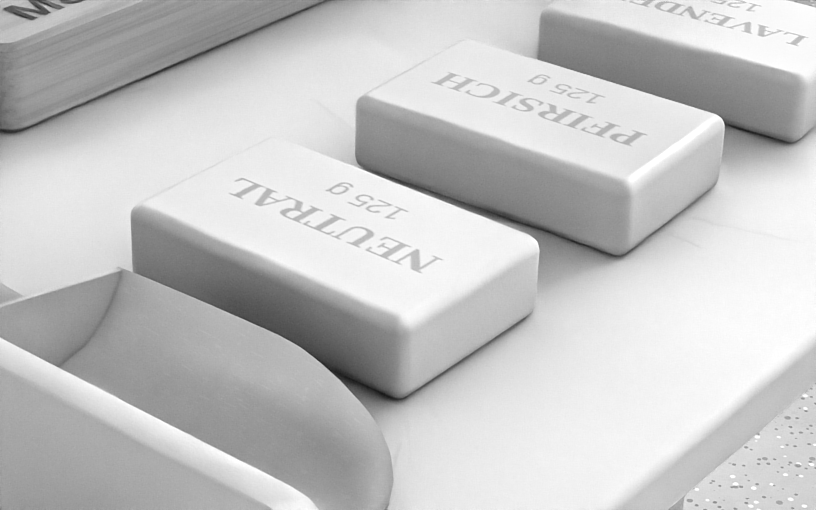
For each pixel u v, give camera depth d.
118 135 0.642
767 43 0.657
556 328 0.548
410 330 0.505
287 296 0.524
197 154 0.632
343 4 0.738
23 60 0.632
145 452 0.436
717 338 0.545
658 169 0.581
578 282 0.569
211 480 0.425
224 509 0.425
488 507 0.478
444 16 0.731
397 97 0.614
